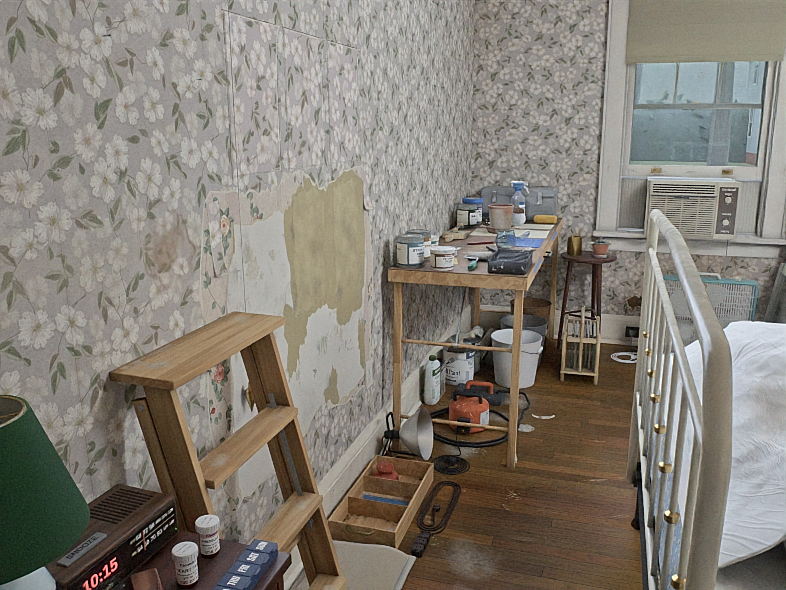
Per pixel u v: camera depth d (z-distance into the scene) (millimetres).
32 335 1080
